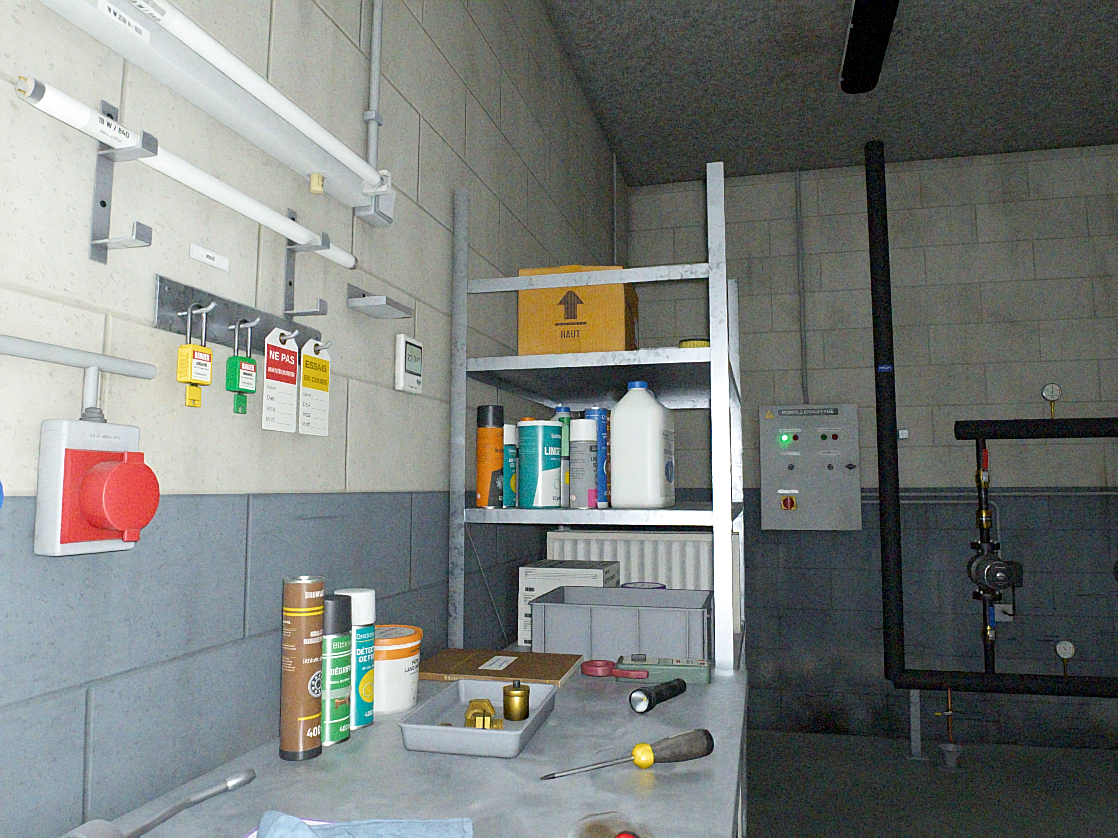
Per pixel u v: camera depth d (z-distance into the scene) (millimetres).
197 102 933
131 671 827
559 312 1733
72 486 713
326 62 1240
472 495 1828
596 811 824
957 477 3584
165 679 874
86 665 770
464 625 1759
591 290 1725
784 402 3818
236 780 799
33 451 720
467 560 1787
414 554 1518
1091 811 2688
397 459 1457
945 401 3628
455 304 1720
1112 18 2564
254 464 1044
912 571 3596
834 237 3828
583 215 3061
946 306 3664
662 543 2285
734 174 3950
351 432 1296
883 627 3383
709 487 3873
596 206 3313
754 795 2902
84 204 781
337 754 998
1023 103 3171
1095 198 3537
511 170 2175
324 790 877
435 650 1601
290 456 1125
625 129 3451
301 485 1151
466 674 1379
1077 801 2780
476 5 1925
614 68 2939
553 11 2578
